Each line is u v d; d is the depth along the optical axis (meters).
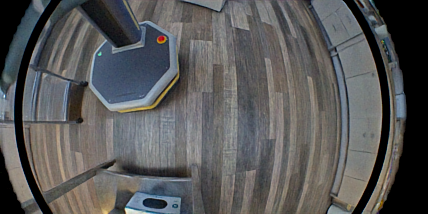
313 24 0.995
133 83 0.409
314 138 0.812
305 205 0.768
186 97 0.691
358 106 0.636
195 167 0.617
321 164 0.818
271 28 0.831
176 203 0.407
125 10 0.245
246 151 0.714
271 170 0.730
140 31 0.391
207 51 0.728
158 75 0.424
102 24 0.240
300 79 0.827
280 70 0.798
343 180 0.692
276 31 0.836
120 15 0.242
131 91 0.407
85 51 0.611
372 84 0.393
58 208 0.412
